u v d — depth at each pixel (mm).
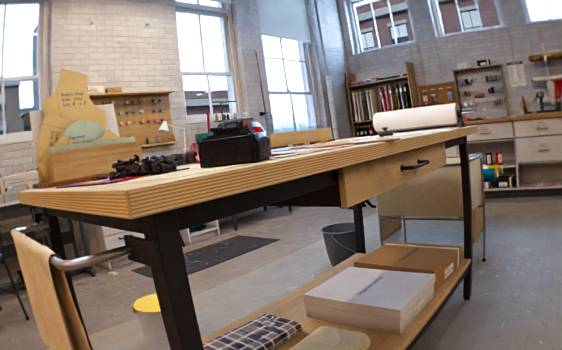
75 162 919
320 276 1939
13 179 2745
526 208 3305
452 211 2048
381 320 1253
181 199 492
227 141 674
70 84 1069
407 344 1146
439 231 3194
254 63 5624
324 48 6830
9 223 3024
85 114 1088
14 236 766
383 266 1667
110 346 1787
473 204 2093
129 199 437
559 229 2453
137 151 1064
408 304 1243
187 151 1067
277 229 4274
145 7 4248
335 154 756
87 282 2939
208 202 594
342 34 7543
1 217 2591
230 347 1205
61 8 3425
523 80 5336
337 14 7466
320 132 1885
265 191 688
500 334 1375
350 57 7554
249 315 1569
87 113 1094
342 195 854
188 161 1037
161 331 1673
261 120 5685
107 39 3886
